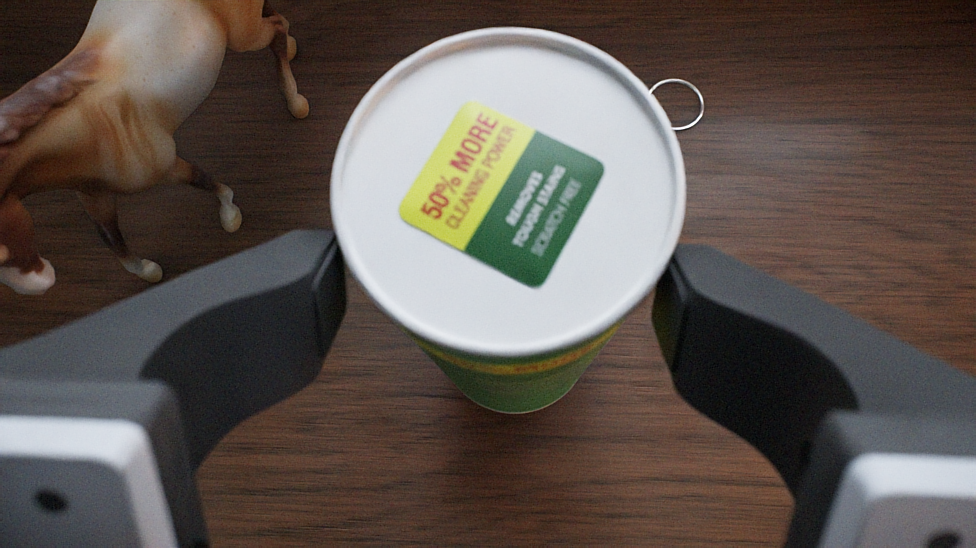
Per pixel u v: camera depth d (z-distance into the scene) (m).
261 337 0.106
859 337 0.094
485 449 0.310
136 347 0.086
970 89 0.356
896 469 0.056
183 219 0.356
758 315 0.100
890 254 0.329
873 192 0.340
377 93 0.130
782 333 0.097
